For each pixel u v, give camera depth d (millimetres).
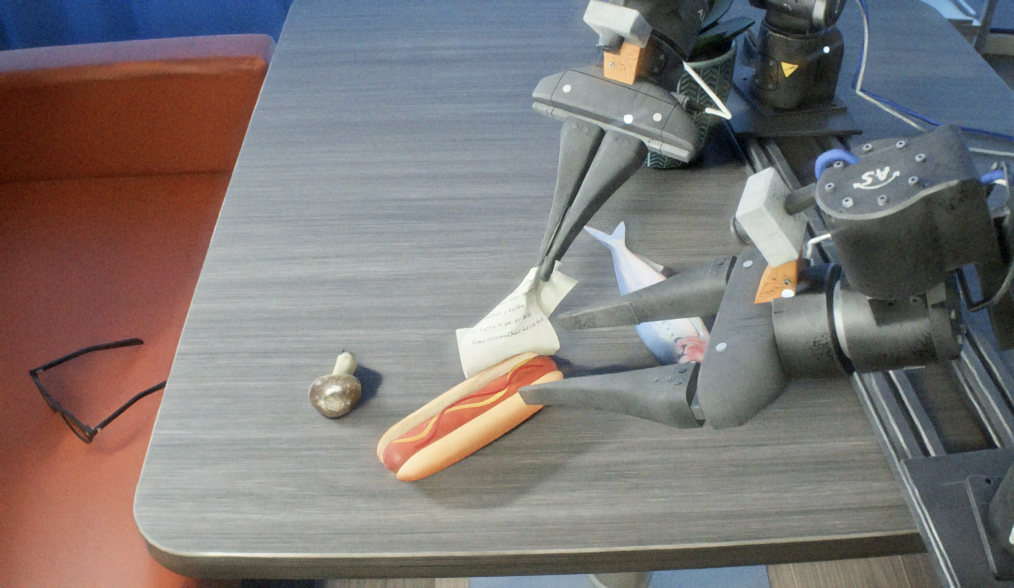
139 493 630
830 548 612
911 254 405
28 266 1286
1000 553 541
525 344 672
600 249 830
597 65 679
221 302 778
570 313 605
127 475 1013
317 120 996
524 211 872
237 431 673
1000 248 444
